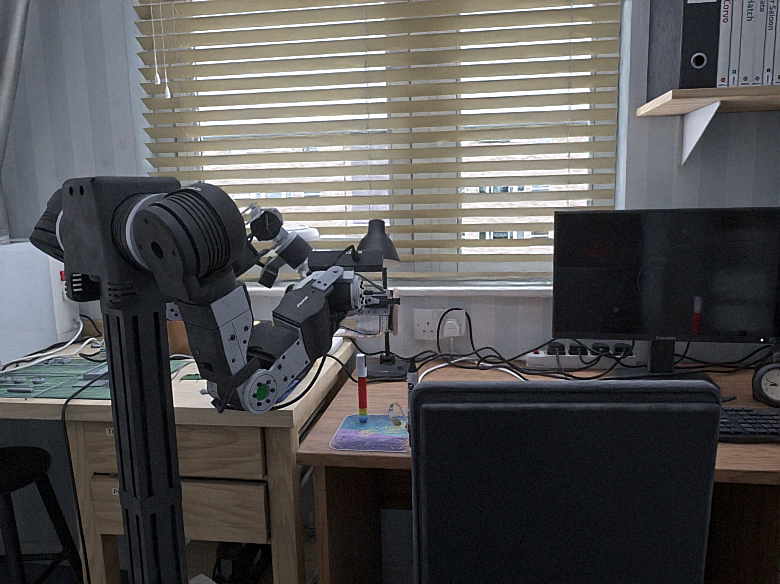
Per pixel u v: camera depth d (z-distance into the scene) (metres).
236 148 1.808
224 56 1.763
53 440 2.000
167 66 1.763
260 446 1.235
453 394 0.850
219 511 1.272
